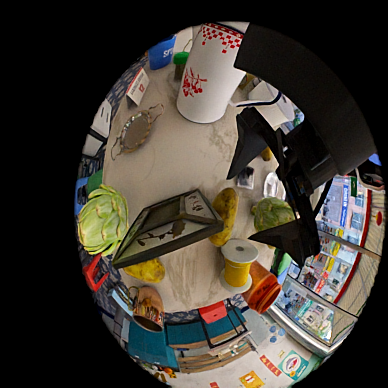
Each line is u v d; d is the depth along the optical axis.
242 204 0.237
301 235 0.070
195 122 0.144
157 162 0.127
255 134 0.089
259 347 0.739
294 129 0.052
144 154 0.108
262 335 0.987
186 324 0.958
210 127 0.164
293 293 3.886
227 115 0.174
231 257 0.165
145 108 0.074
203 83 0.065
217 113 0.141
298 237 0.062
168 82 0.076
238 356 0.597
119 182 0.083
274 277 0.212
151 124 0.091
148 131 0.092
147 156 0.113
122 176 0.086
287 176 0.080
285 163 0.065
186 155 0.154
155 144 0.116
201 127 0.155
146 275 0.095
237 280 0.177
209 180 0.186
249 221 0.259
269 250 0.344
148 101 0.071
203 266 0.211
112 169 0.064
